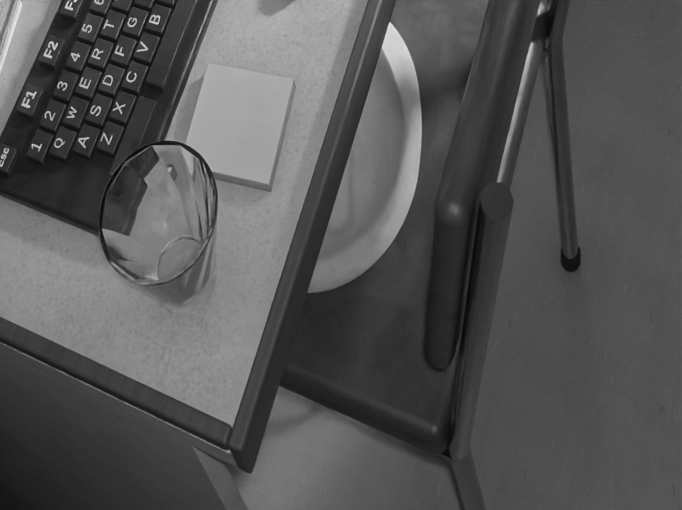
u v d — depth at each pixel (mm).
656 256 1520
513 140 1143
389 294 1091
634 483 1392
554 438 1439
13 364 867
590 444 1426
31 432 1028
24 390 915
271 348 771
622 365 1463
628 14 1707
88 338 822
